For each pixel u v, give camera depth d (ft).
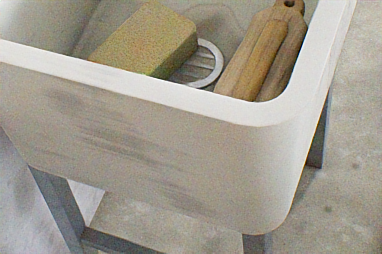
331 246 3.666
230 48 2.872
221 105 1.872
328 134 4.013
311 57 1.914
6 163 2.931
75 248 3.439
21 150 2.641
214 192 2.292
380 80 4.156
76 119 2.243
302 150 2.337
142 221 3.884
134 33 2.811
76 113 2.209
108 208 3.954
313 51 1.924
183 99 1.898
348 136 3.990
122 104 2.049
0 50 2.075
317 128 3.632
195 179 2.267
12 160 2.971
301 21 2.686
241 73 2.586
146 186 2.461
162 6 2.866
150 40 2.781
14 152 2.971
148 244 3.808
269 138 1.933
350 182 3.841
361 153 3.923
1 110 2.406
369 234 3.673
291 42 2.637
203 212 2.455
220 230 3.795
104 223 3.909
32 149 2.582
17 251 3.202
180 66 2.844
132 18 2.853
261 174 2.101
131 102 2.019
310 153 3.828
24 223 3.201
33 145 2.548
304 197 3.831
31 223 3.265
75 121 2.257
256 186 2.163
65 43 2.893
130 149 2.270
